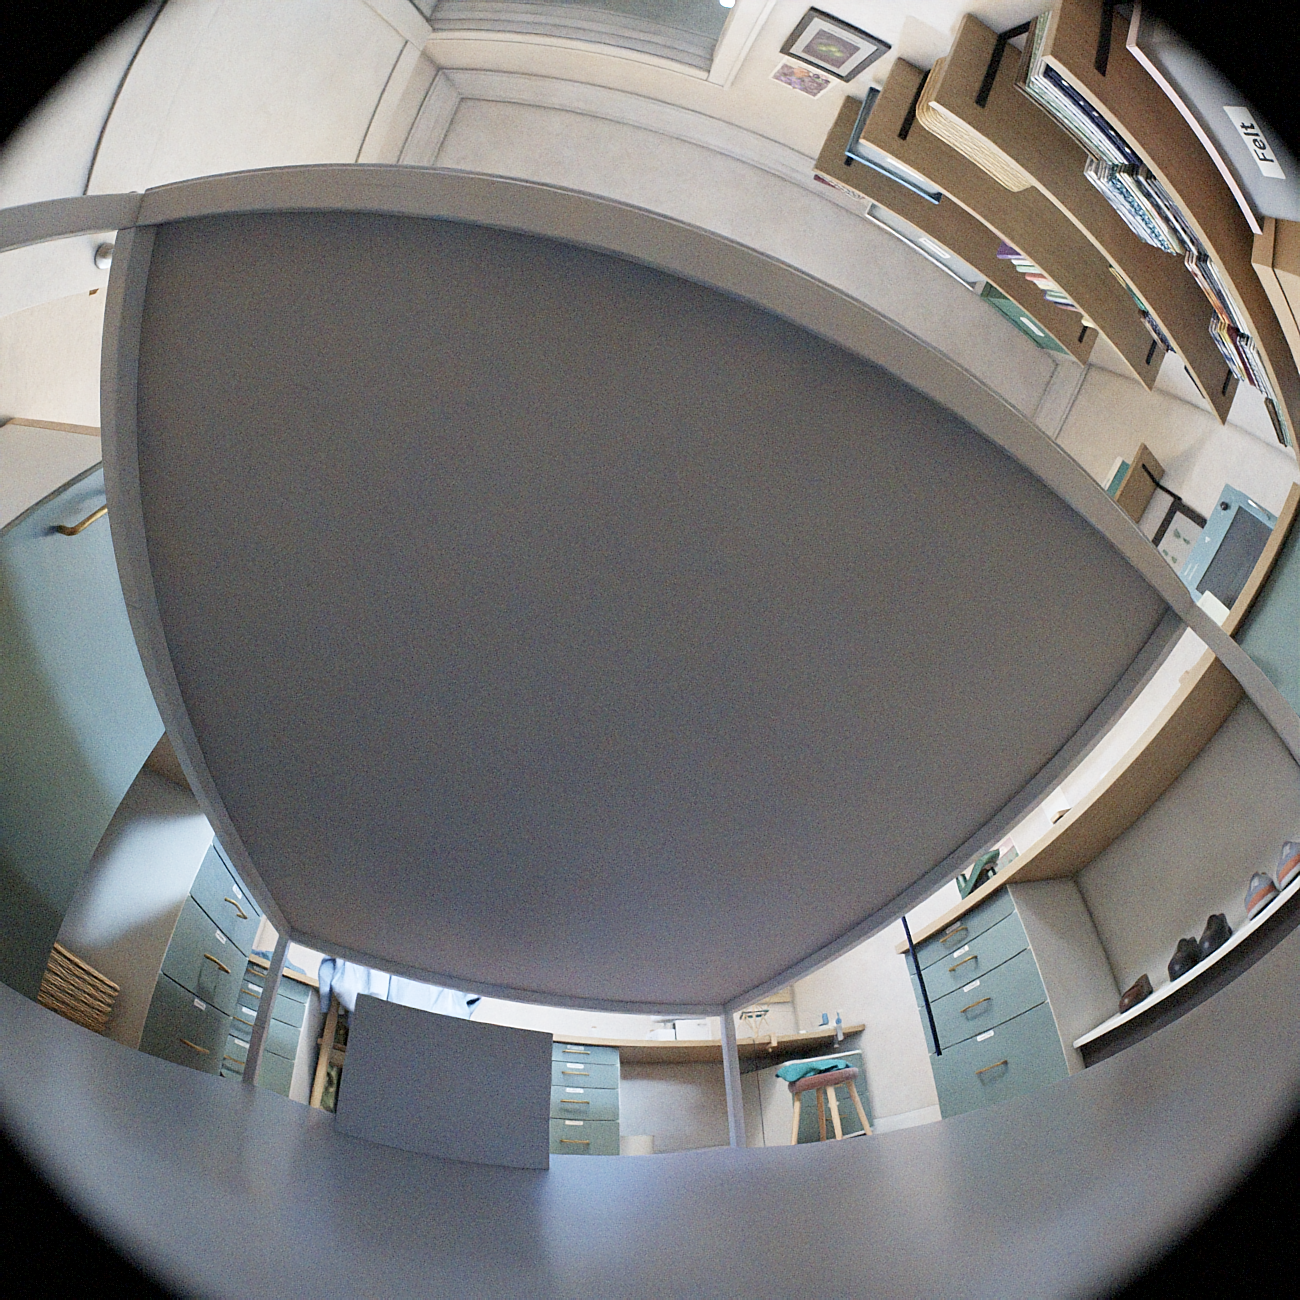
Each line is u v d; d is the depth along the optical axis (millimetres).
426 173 204
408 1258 83
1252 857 657
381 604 429
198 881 744
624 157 1406
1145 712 1312
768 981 1110
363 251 252
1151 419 1342
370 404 324
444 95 1098
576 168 1429
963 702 524
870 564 418
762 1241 139
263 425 320
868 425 346
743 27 554
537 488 374
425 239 255
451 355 309
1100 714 544
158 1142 76
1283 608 534
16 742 260
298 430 328
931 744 564
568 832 638
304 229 230
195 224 197
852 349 286
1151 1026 585
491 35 712
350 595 421
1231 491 759
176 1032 526
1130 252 473
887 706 520
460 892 755
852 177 927
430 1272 75
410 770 564
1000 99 348
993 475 364
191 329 255
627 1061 2207
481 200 221
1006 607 447
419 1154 438
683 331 308
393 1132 464
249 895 1012
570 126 1299
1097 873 1300
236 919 920
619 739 534
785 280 259
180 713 493
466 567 411
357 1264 60
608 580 423
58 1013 227
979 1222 77
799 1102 1524
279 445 332
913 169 679
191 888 711
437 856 684
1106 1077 214
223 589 408
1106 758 1449
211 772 589
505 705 502
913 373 291
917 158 658
